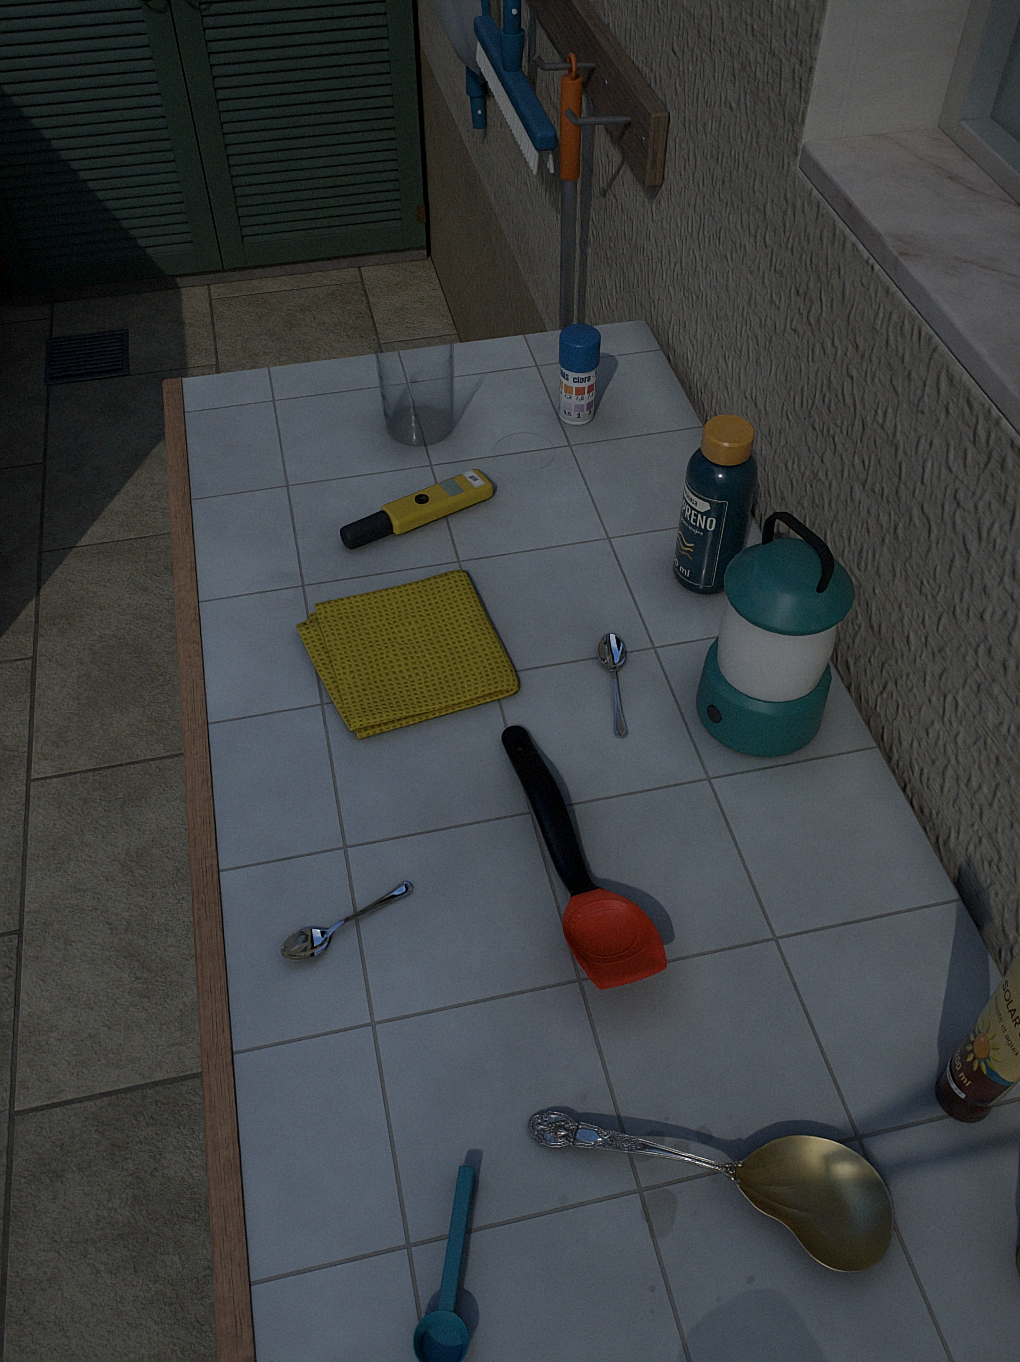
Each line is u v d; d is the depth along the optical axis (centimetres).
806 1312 70.6
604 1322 70.2
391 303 304.9
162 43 263.6
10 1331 148.8
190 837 92.5
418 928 87.4
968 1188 75.3
